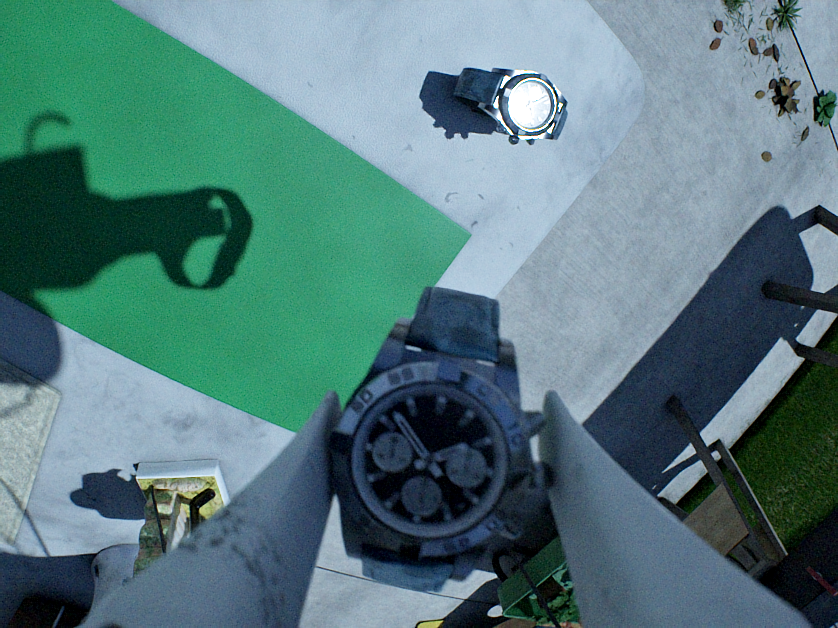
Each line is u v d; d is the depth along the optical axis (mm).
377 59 304
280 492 75
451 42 309
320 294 368
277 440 426
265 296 357
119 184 291
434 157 346
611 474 76
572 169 377
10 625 409
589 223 1252
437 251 376
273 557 64
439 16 299
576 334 1416
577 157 373
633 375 1571
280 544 67
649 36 1044
